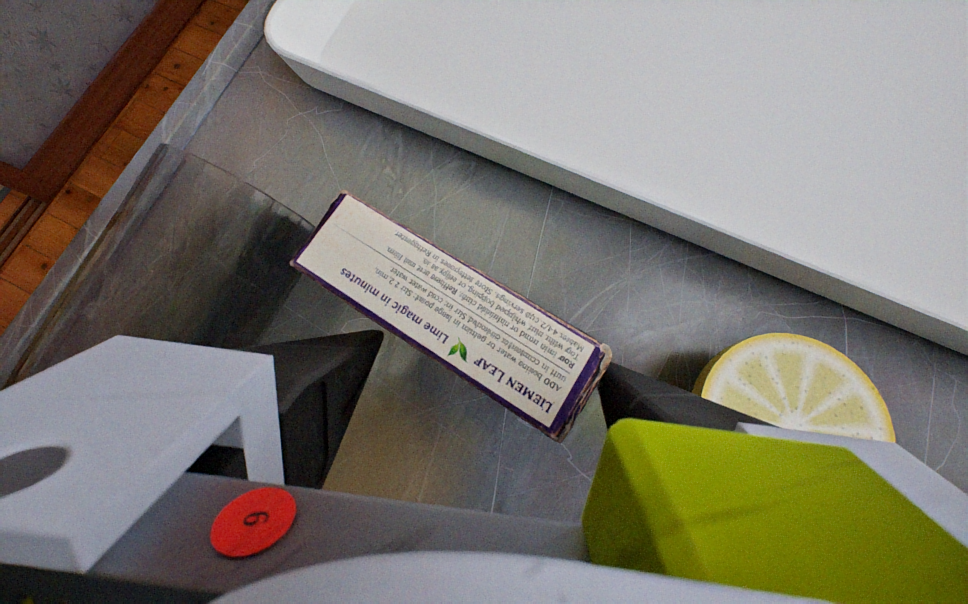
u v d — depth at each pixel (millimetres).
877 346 160
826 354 131
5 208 1098
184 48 1206
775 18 195
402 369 165
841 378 129
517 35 198
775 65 188
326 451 80
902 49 188
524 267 174
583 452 155
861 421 126
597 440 156
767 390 129
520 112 187
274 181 188
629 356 163
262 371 51
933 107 180
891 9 193
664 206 148
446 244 177
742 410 128
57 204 1095
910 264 164
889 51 188
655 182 176
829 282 146
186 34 1218
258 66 204
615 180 177
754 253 151
